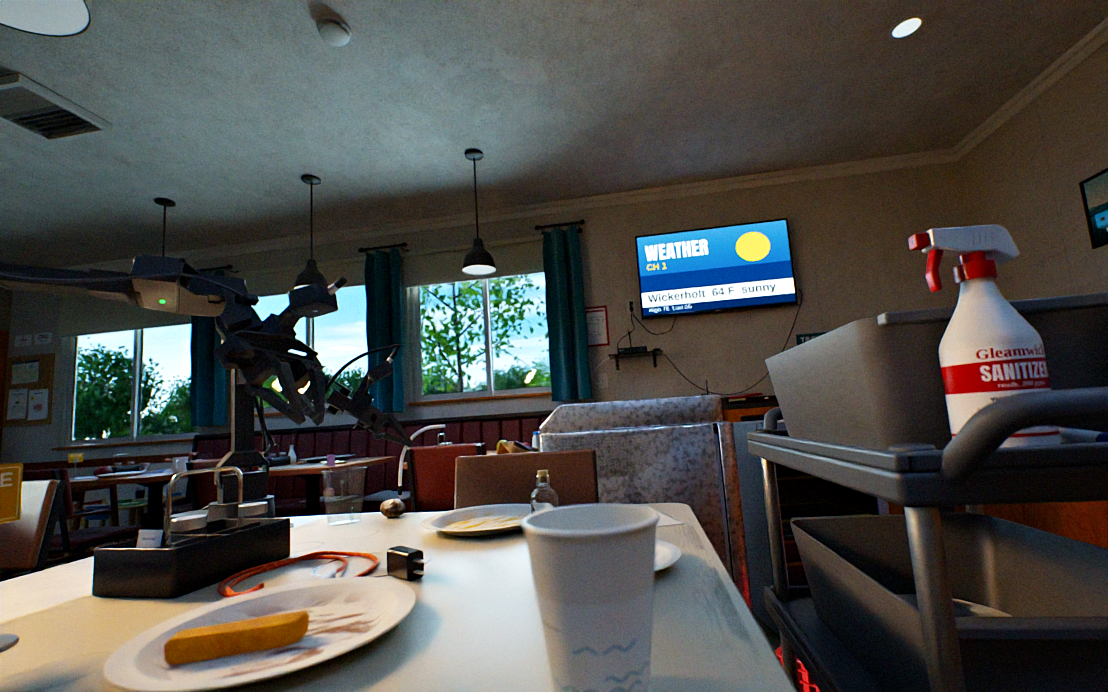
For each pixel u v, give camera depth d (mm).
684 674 319
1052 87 2667
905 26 2276
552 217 3889
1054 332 576
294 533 875
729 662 331
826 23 2229
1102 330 568
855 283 3472
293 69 2296
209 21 2005
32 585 797
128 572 563
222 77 2317
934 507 478
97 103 2436
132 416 4374
